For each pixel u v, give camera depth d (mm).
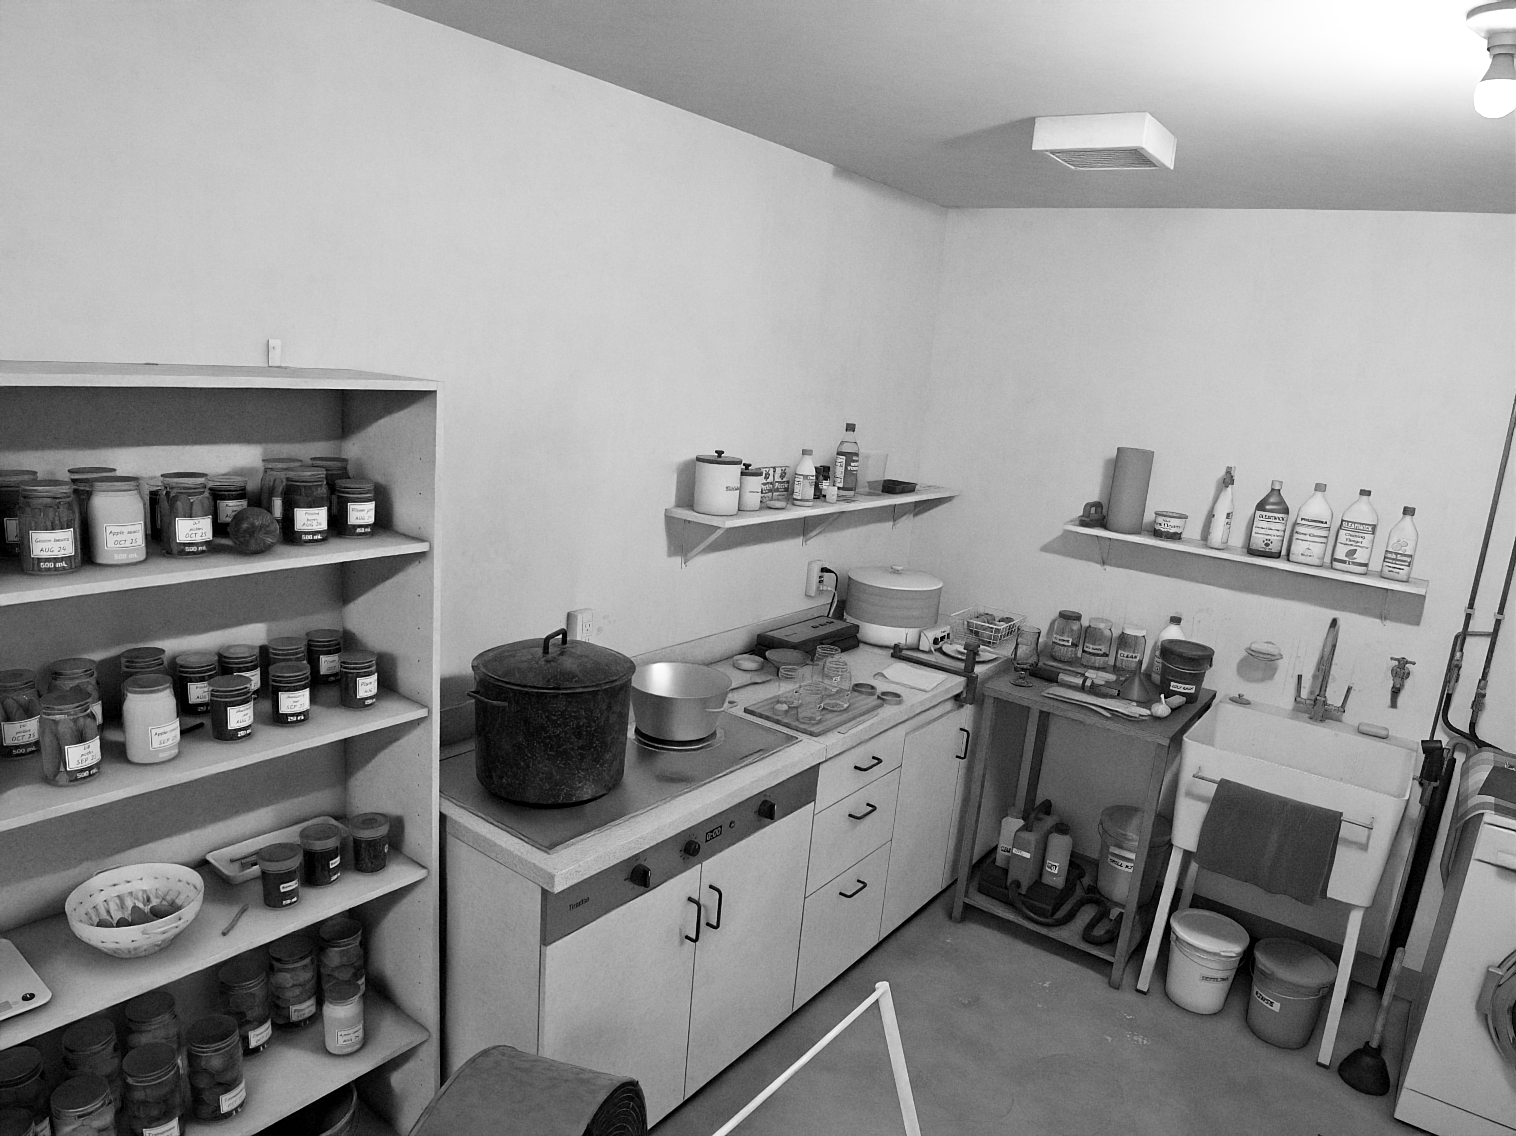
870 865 2880
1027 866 3264
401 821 1978
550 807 2015
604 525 2581
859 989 2969
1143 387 3365
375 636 1947
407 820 1964
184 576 1452
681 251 2606
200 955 1599
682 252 2610
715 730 2503
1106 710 3019
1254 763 2735
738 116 2531
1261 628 3233
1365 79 1731
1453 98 1768
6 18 1360
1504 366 2739
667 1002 2177
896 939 3250
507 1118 1394
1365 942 3147
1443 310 2812
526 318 2245
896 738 2847
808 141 2760
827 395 3299
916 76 2034
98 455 1585
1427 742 2663
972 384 3740
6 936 1583
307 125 1755
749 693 2815
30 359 1483
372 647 1959
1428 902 3021
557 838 1895
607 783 2059
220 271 1688
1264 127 2134
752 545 3126
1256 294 3113
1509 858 2281
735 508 2734
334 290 1865
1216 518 3128
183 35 1557
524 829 1918
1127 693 3172
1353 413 2992
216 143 1637
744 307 2861
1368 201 2767
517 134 2122
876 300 3427
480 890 1922
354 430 1902
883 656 3280
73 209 1487
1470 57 1550
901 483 3618
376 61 1833
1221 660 3323
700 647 2988
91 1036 1660
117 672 1675
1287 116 2028
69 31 1428
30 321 1472
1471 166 2233
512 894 1860
